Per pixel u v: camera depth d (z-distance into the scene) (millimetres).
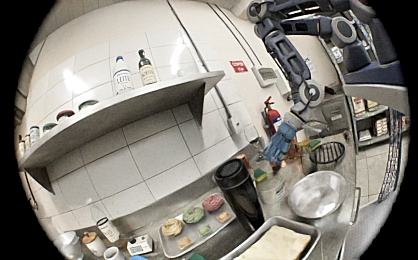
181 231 350
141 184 508
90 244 131
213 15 1160
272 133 973
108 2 483
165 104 561
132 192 473
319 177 268
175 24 847
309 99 219
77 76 402
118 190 439
